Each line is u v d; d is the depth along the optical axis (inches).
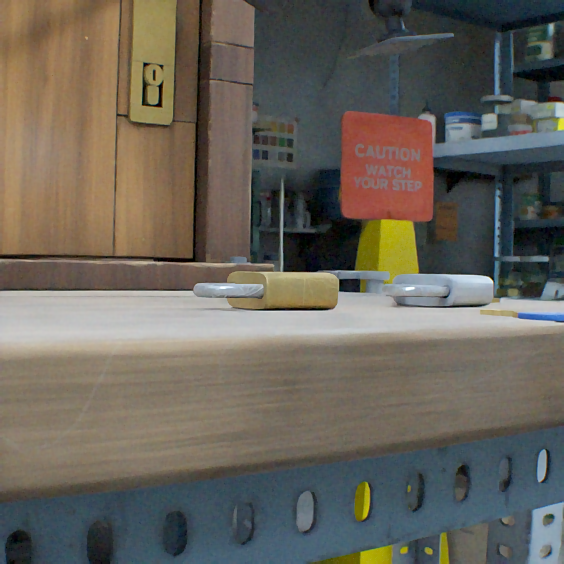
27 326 10.29
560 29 160.59
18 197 27.80
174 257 31.10
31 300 18.94
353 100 232.42
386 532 13.06
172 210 30.98
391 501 13.09
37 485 8.66
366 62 234.63
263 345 10.18
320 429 10.66
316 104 225.59
